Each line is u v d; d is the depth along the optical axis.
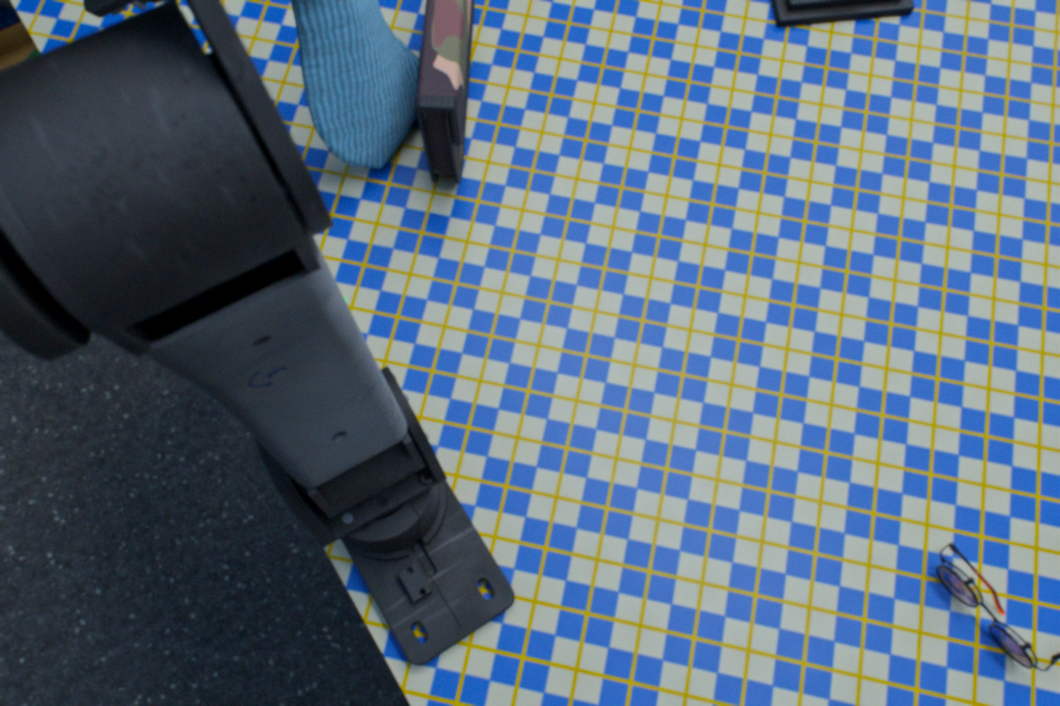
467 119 0.680
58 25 0.706
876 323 0.625
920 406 0.606
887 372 0.614
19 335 0.208
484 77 0.692
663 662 0.552
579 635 0.557
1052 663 0.536
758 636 0.557
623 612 0.561
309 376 0.352
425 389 0.609
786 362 0.616
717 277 0.637
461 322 0.625
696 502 0.584
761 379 0.612
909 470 0.591
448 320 0.626
